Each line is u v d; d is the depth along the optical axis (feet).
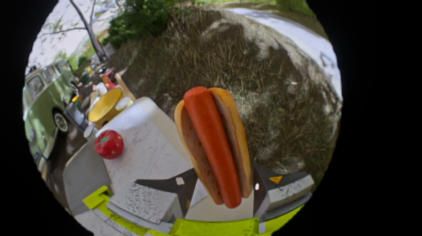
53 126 4.307
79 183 0.597
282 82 2.343
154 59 6.662
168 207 0.165
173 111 4.238
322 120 1.346
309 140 1.546
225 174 0.274
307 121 1.692
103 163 0.727
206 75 3.792
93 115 1.939
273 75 2.671
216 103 0.286
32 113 2.293
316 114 1.547
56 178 3.120
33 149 1.962
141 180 0.264
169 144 0.721
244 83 2.960
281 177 0.172
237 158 0.295
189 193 0.273
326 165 0.738
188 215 0.389
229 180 0.274
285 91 2.406
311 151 1.361
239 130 0.266
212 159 0.279
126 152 0.767
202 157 0.324
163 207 0.165
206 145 0.274
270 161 1.975
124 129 0.945
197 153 0.315
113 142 0.682
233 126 0.259
